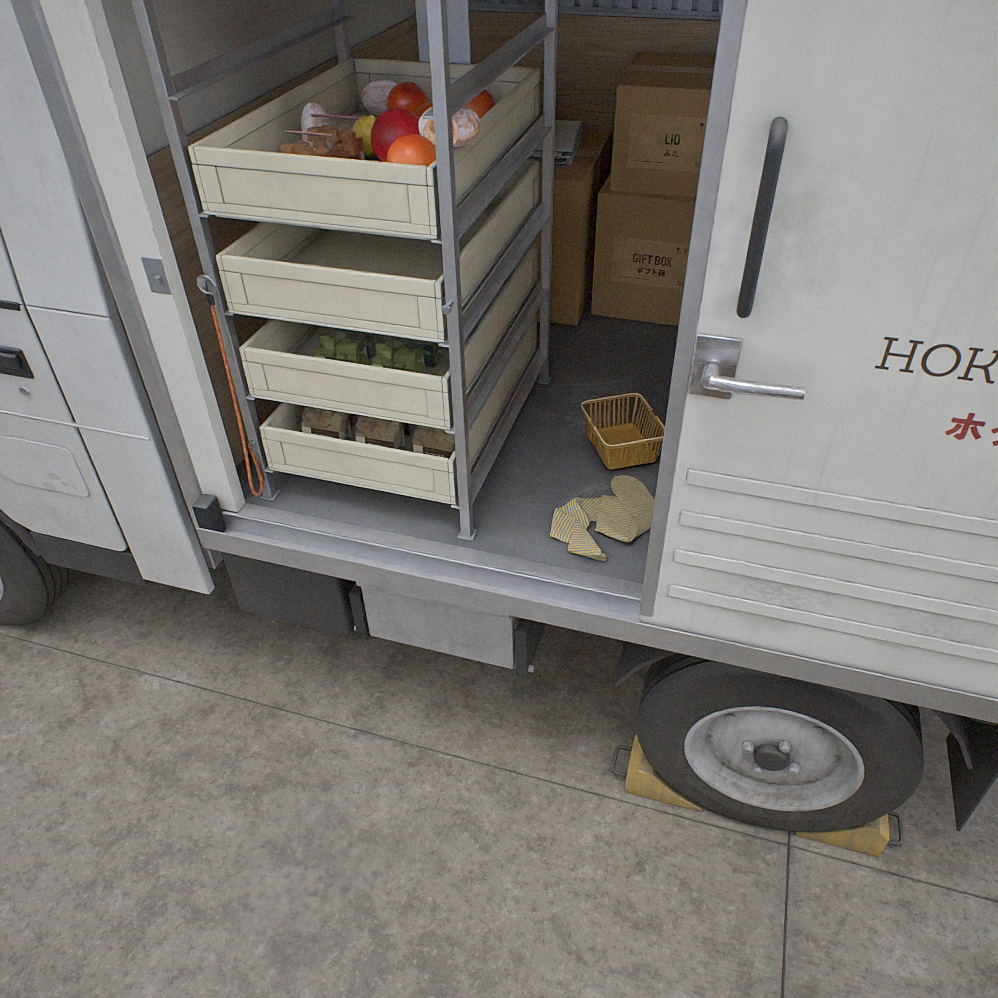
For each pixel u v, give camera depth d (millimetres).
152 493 1696
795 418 1087
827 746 1585
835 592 1248
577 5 2124
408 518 1611
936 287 930
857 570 1213
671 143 1923
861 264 938
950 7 769
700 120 1876
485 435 1644
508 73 1553
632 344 2108
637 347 2096
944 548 1144
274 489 1665
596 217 2210
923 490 1097
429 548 1544
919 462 1073
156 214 1259
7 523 1932
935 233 895
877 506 1130
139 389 1528
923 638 1253
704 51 2105
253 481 1709
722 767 1738
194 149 1219
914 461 1074
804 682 1462
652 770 1803
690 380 1095
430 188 1146
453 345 1295
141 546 1830
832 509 1159
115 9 1219
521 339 1784
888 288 946
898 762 1515
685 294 1022
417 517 1613
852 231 919
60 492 1792
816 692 1465
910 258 919
